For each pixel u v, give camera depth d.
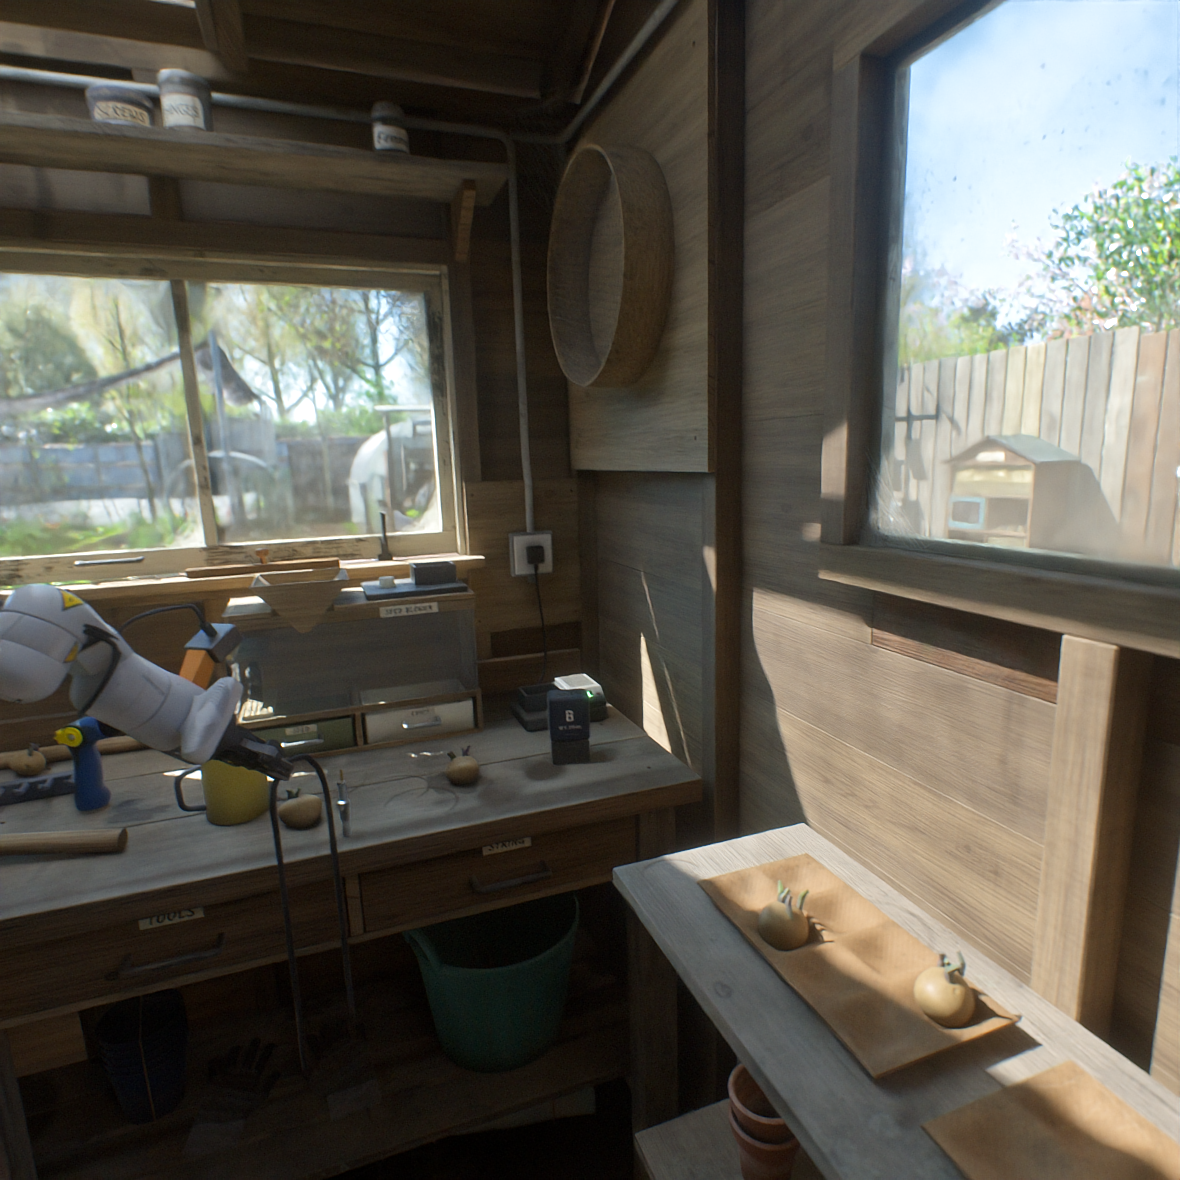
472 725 1.384
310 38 1.336
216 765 1.042
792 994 0.657
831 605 0.934
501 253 1.566
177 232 1.320
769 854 0.885
